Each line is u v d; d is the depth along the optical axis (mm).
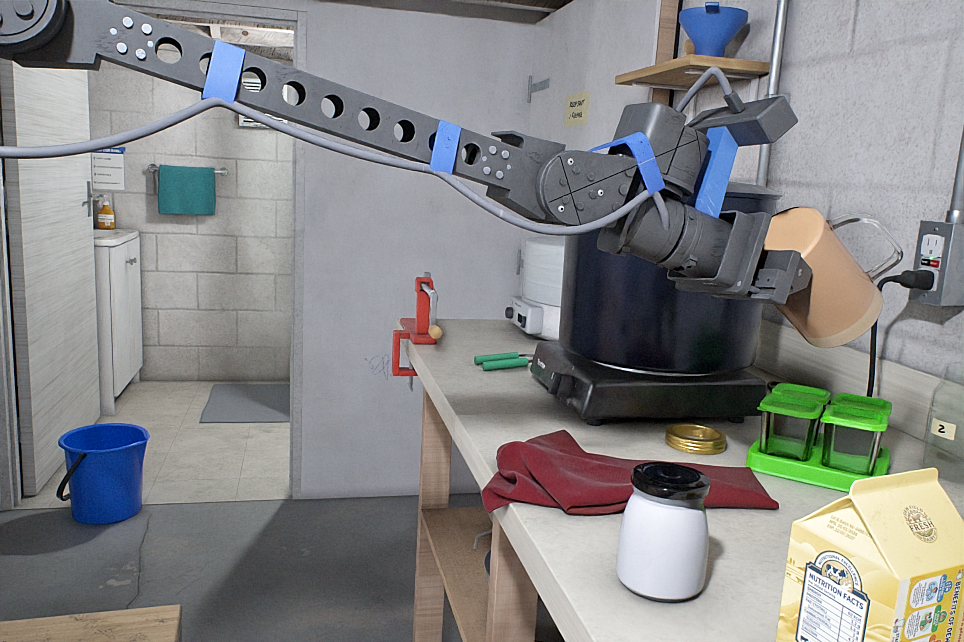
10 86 2491
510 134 603
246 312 4298
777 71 1372
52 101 2878
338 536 2593
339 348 2787
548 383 1153
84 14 477
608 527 734
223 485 2941
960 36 1016
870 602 464
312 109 538
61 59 477
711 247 665
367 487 2913
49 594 2156
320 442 2839
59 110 2962
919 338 1077
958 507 830
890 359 1130
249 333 4324
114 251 3542
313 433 2827
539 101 2605
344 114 547
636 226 645
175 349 4253
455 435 1050
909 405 1077
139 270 4095
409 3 2612
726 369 1035
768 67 1418
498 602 1102
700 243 661
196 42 503
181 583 2251
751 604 611
